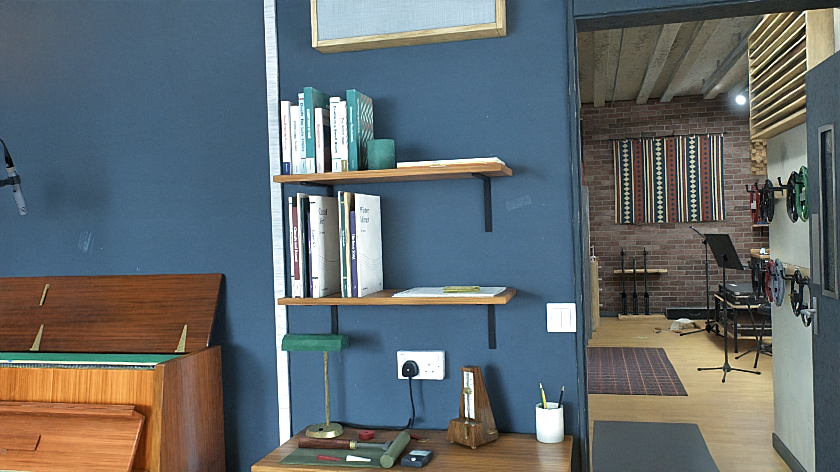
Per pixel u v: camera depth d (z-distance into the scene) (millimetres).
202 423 2196
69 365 2302
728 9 2063
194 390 2158
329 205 2171
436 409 2245
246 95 2381
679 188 10092
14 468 2003
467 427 2039
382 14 2161
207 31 2411
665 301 10205
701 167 10008
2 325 2524
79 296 2499
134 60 2483
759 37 3986
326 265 2132
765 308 6411
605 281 10403
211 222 2424
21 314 2525
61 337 2442
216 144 2412
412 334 2259
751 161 9869
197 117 2428
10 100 2613
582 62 7744
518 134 2163
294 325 2357
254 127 2377
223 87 2401
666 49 6974
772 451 4281
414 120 2241
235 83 2390
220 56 2401
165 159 2462
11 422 2079
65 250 2570
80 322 2450
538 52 2142
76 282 2529
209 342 2309
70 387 2087
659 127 10169
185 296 2394
